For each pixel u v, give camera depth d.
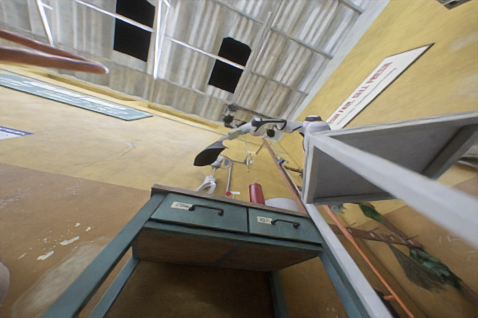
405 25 1.839
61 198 0.748
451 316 0.756
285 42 3.226
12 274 0.475
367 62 2.187
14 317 0.408
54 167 0.906
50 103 1.693
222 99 3.593
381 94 1.722
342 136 0.305
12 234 0.563
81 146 1.174
